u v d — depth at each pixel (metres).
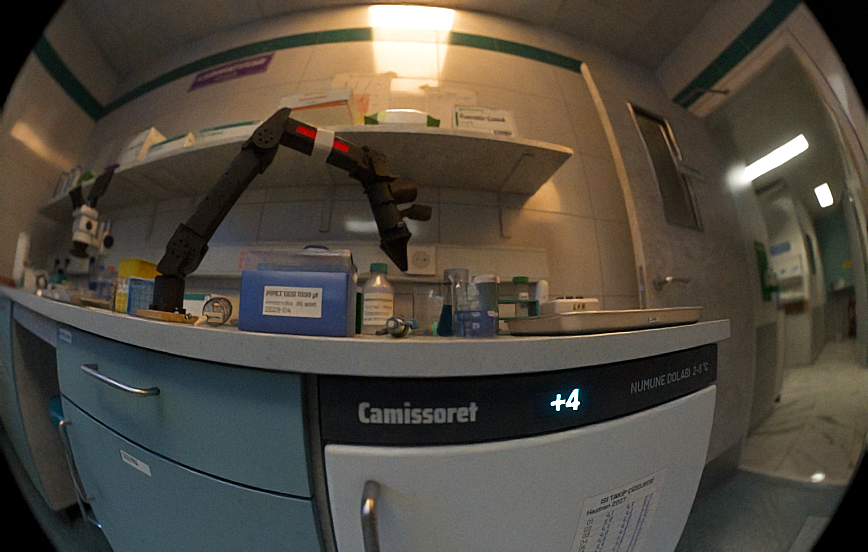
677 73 1.114
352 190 0.899
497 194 0.953
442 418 0.240
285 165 0.752
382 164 0.609
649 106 0.962
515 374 0.264
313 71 0.982
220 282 0.796
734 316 0.812
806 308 1.422
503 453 0.236
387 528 0.210
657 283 0.773
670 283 0.789
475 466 0.231
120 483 0.158
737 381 0.762
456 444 0.242
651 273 0.785
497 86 1.058
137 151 0.570
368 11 1.103
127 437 0.183
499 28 1.167
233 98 0.923
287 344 0.220
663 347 0.259
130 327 0.196
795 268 1.636
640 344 0.256
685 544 0.445
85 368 0.158
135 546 0.124
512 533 0.219
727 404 0.737
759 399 0.984
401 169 0.823
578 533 0.223
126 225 0.767
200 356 0.206
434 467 0.227
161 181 0.684
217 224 0.423
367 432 0.231
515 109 1.041
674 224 0.833
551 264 0.930
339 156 0.566
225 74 0.941
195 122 0.884
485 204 0.941
